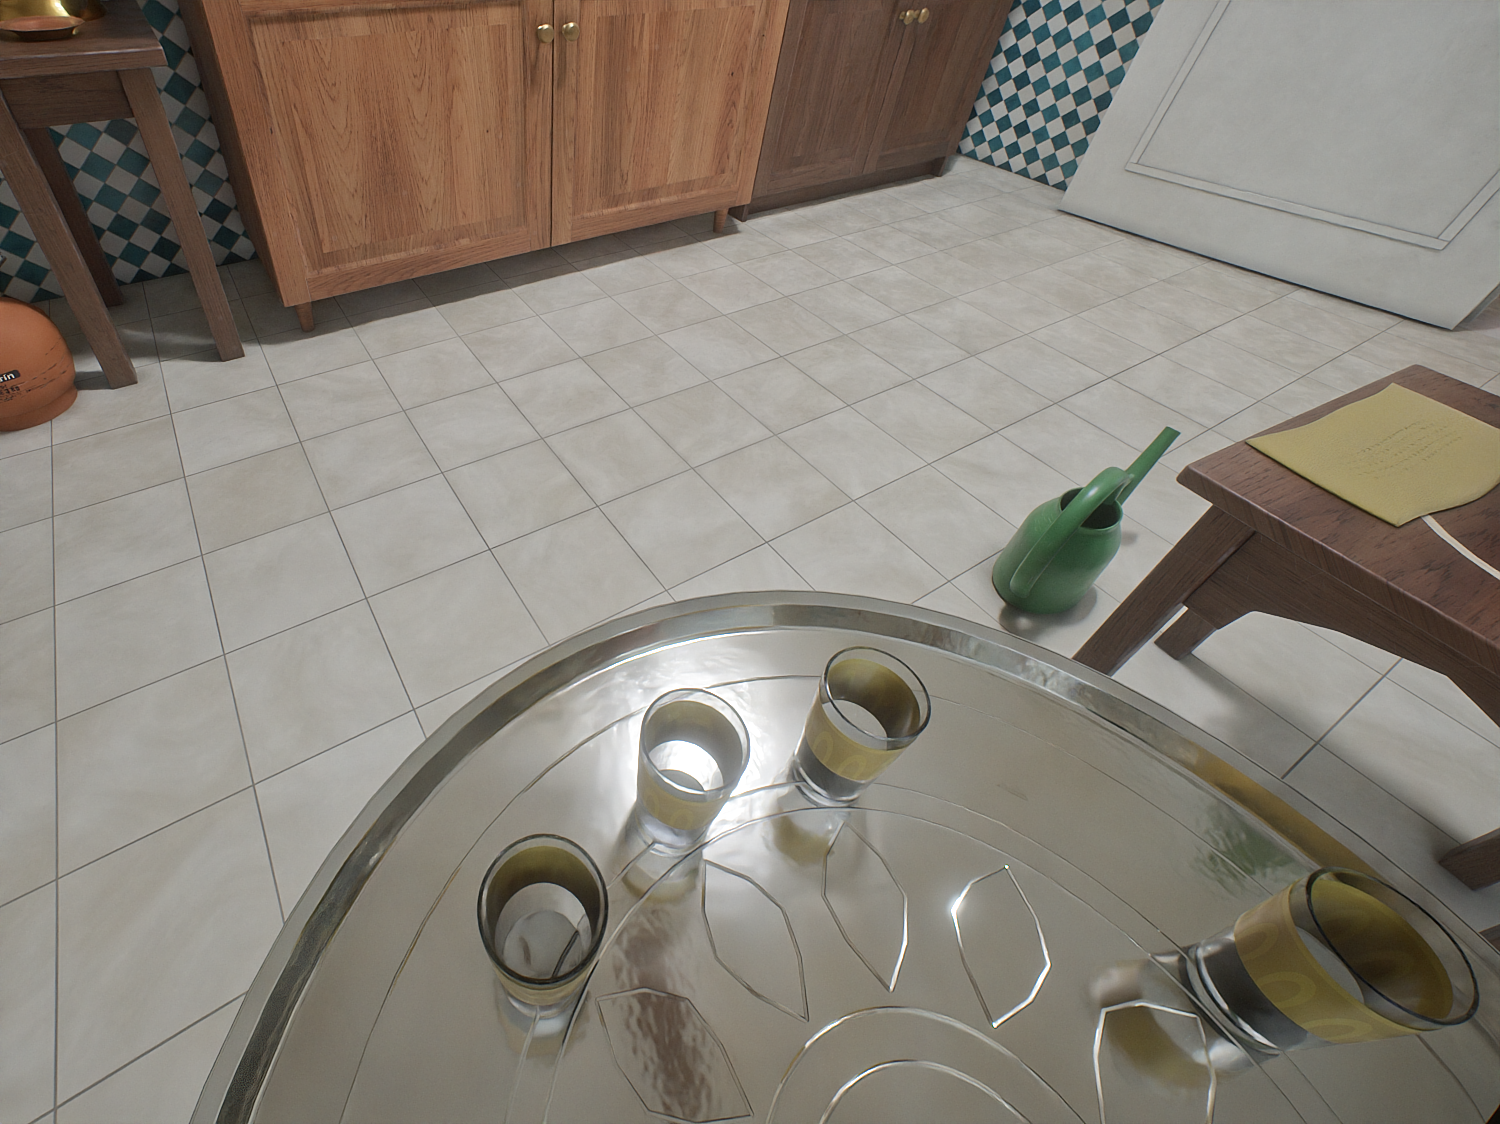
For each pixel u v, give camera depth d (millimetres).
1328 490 591
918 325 1675
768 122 1901
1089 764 435
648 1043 328
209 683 922
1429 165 1638
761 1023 335
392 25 1254
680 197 1821
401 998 338
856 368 1527
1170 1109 318
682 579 1076
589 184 1658
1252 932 325
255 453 1265
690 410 1397
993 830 404
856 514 1191
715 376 1488
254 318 1615
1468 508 582
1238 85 1824
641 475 1250
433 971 346
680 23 1529
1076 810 414
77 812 797
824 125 2012
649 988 343
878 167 2236
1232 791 421
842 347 1590
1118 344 1636
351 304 1673
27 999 672
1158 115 1962
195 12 1217
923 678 478
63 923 718
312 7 1175
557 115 1512
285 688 920
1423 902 369
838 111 2007
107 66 1078
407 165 1415
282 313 1635
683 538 1140
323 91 1259
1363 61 1655
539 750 433
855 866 388
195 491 1189
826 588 1070
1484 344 1677
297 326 1593
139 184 1609
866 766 371
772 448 1316
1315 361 1602
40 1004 669
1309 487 595
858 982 348
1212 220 1962
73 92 1107
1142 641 725
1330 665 993
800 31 1778
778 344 1591
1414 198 1674
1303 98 1747
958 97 2236
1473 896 778
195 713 890
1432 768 886
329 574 1064
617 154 1648
